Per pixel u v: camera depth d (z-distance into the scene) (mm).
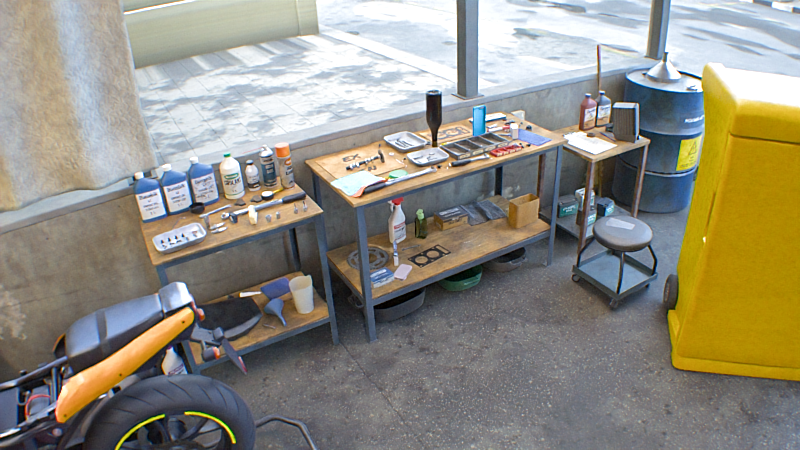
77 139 2163
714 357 2438
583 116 3393
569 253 3440
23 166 2145
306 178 2893
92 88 2159
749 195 2043
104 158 2276
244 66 7924
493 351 2732
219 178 2643
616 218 3007
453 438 2288
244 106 6258
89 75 2130
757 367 2398
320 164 2754
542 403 2426
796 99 1936
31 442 1419
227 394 1847
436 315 2989
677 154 3587
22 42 1943
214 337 1760
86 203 2340
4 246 2204
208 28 8756
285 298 2834
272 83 7020
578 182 4056
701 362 2471
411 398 2493
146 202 2365
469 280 3138
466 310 3014
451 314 2991
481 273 3195
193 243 2227
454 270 2924
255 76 7382
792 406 2253
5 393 1530
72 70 2046
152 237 2300
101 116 2231
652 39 3992
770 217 2057
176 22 8441
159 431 1862
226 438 1931
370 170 2667
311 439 2189
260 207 2455
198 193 2477
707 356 2446
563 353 2692
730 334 2358
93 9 2032
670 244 3472
